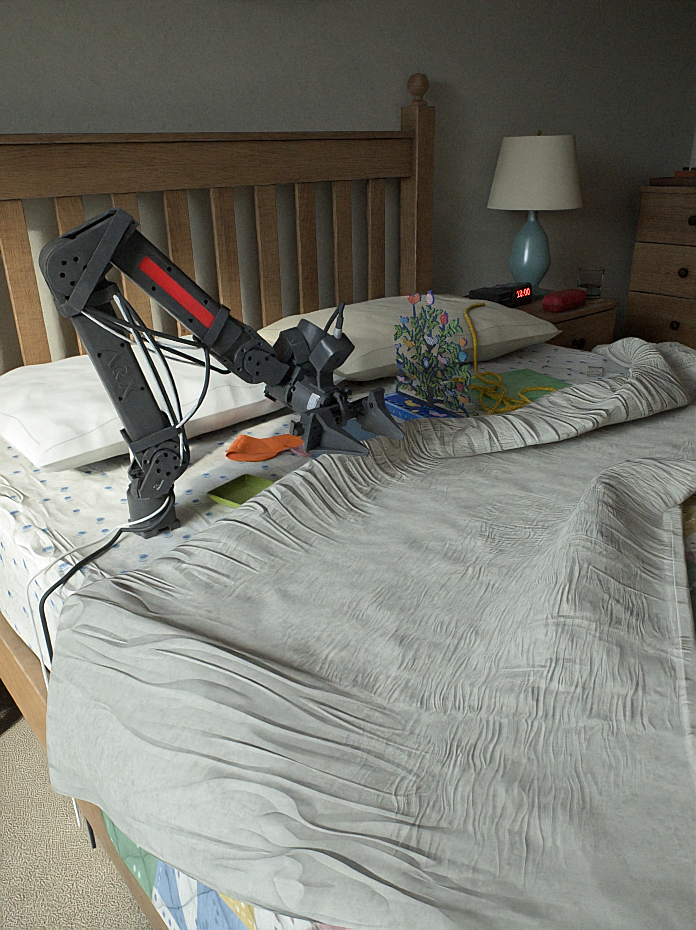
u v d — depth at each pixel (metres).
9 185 1.450
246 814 0.554
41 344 1.586
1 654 1.179
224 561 0.877
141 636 0.738
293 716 0.632
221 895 0.623
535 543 0.919
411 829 0.532
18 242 1.497
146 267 0.878
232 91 1.755
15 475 1.195
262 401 1.338
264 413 1.379
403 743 0.613
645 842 0.527
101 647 0.754
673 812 0.550
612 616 0.743
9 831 1.286
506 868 0.508
